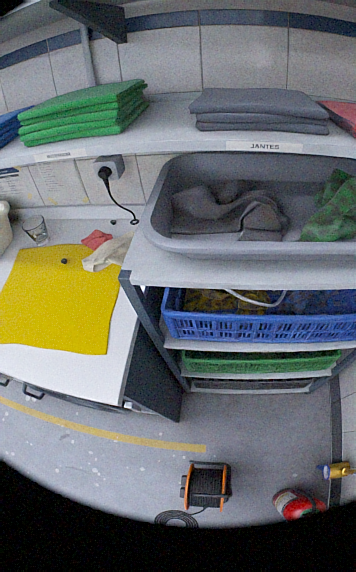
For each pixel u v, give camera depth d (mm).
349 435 848
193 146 410
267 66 566
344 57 515
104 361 566
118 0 353
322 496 738
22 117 397
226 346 728
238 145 404
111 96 392
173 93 591
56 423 1069
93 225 933
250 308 769
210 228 578
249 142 399
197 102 408
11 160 429
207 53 550
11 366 526
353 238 549
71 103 392
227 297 834
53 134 427
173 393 1048
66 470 844
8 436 927
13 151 450
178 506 749
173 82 613
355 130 390
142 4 439
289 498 643
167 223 572
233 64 569
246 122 415
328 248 434
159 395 826
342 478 720
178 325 684
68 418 1107
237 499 784
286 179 716
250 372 950
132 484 839
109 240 854
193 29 499
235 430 1106
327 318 598
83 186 877
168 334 759
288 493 715
